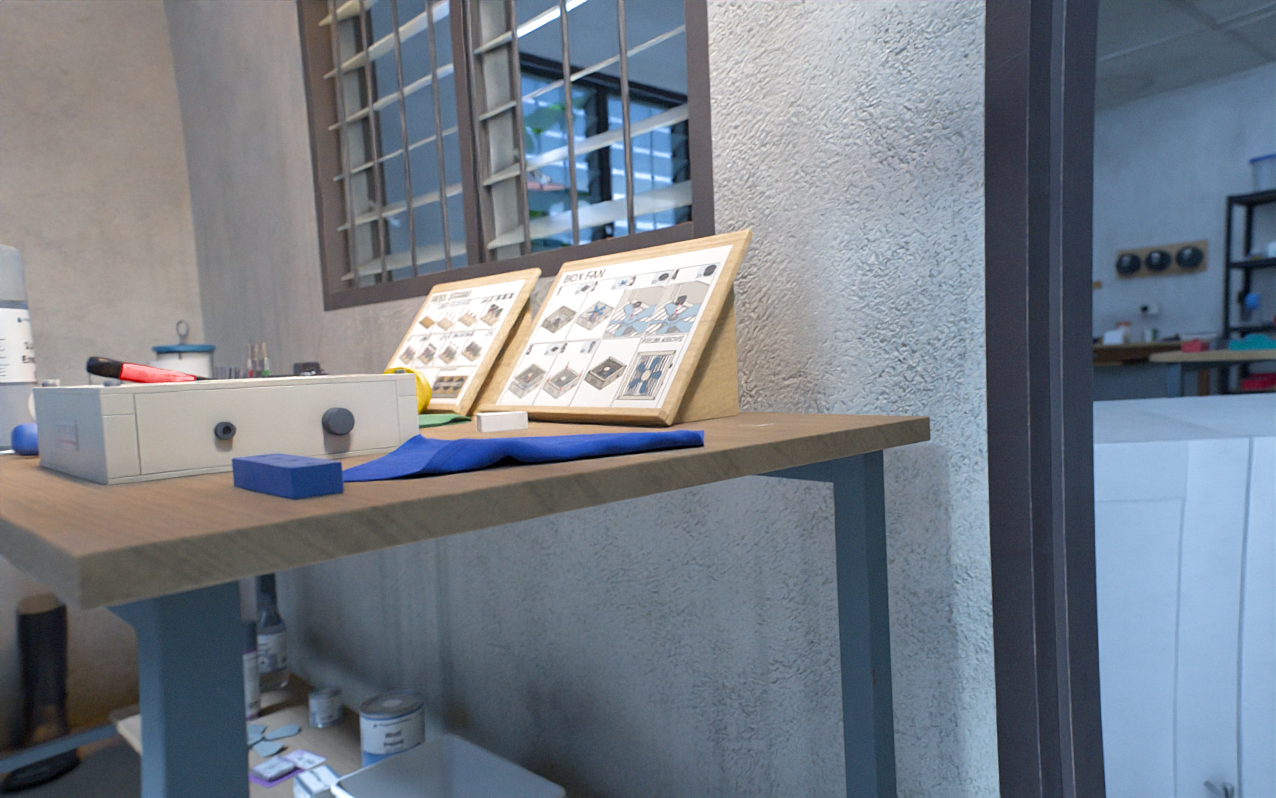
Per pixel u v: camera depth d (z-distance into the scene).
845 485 0.824
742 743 1.087
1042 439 0.811
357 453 0.692
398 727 1.474
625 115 1.161
